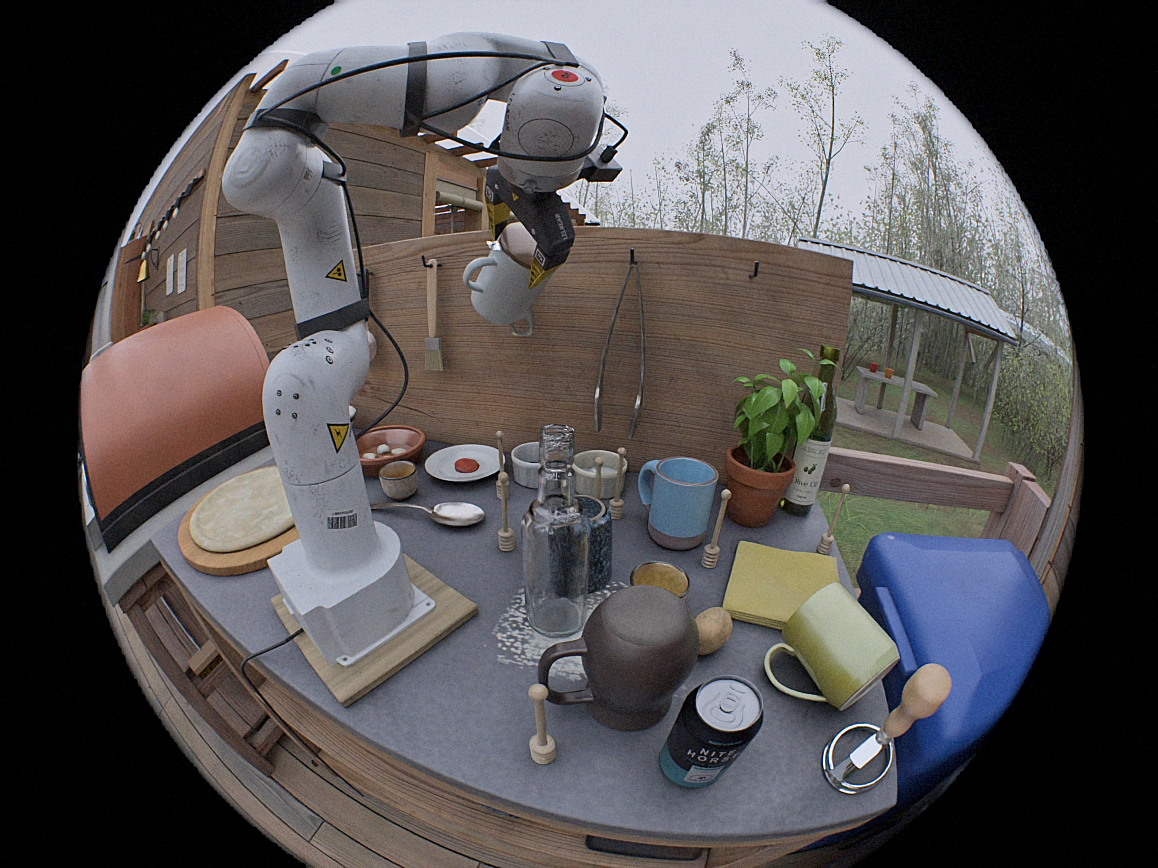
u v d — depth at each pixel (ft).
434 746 0.839
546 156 0.869
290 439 0.860
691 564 1.645
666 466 1.802
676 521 1.654
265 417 0.845
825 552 1.654
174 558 1.230
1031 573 1.201
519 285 1.566
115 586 0.955
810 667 0.960
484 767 0.802
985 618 1.061
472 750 0.847
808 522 1.916
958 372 16.396
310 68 0.479
